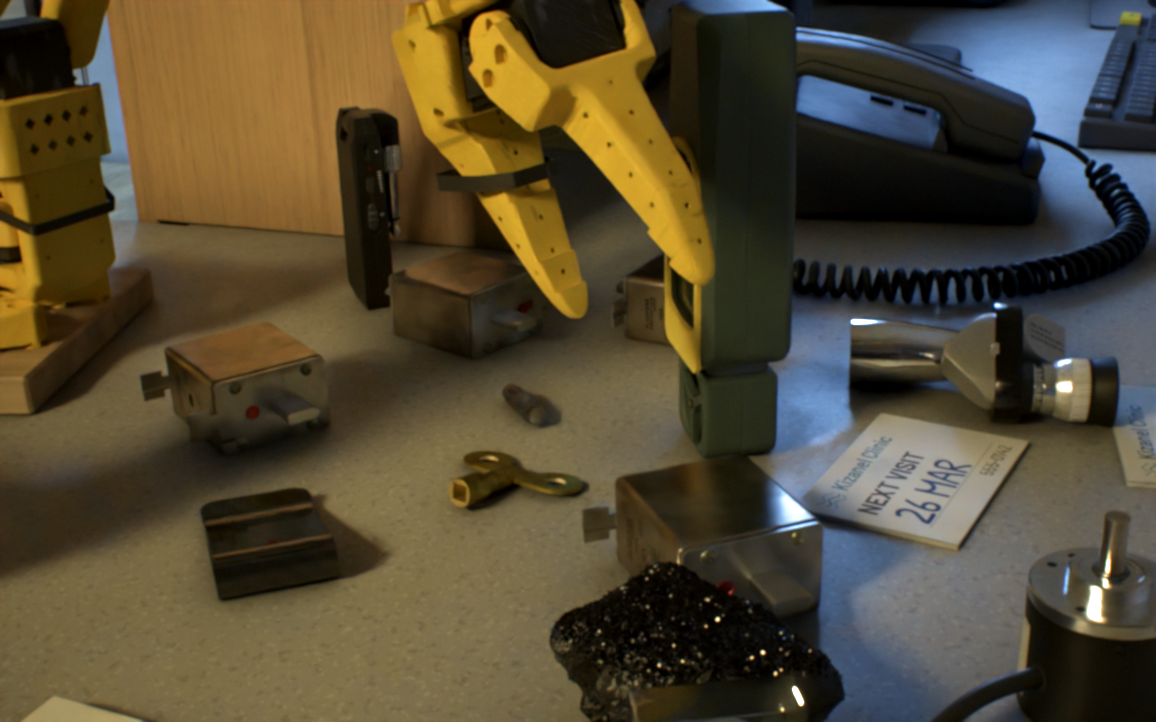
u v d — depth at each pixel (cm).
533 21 37.6
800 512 40.4
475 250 74.3
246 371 51.7
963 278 63.7
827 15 145.3
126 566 44.6
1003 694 34.6
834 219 77.5
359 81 73.2
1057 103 103.1
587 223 78.3
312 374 52.9
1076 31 131.7
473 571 43.7
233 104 76.5
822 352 59.5
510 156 42.2
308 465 50.9
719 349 47.5
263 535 44.1
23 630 41.3
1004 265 64.3
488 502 47.9
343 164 64.6
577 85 37.5
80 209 57.1
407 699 37.6
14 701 38.0
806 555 40.2
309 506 47.3
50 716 36.2
